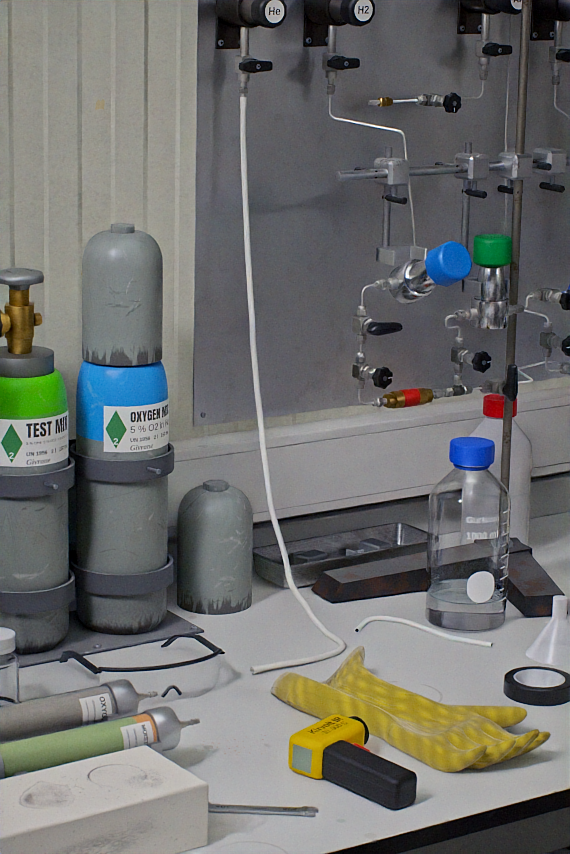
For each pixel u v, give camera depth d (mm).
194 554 2724
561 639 2594
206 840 2078
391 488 2985
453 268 2624
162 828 2044
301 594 2822
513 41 3004
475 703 2458
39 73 2620
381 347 2989
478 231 3040
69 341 2719
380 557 2906
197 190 2774
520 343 3125
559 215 3115
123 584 2610
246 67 2698
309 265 2894
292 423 2934
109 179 2702
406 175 2709
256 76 2787
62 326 2709
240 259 2832
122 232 2557
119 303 2545
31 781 2059
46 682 2494
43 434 2507
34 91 2621
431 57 2933
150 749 2141
